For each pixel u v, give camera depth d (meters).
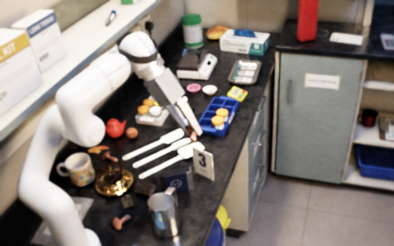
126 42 0.939
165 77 0.990
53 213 0.868
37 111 1.226
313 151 2.175
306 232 2.100
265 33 2.206
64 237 0.920
